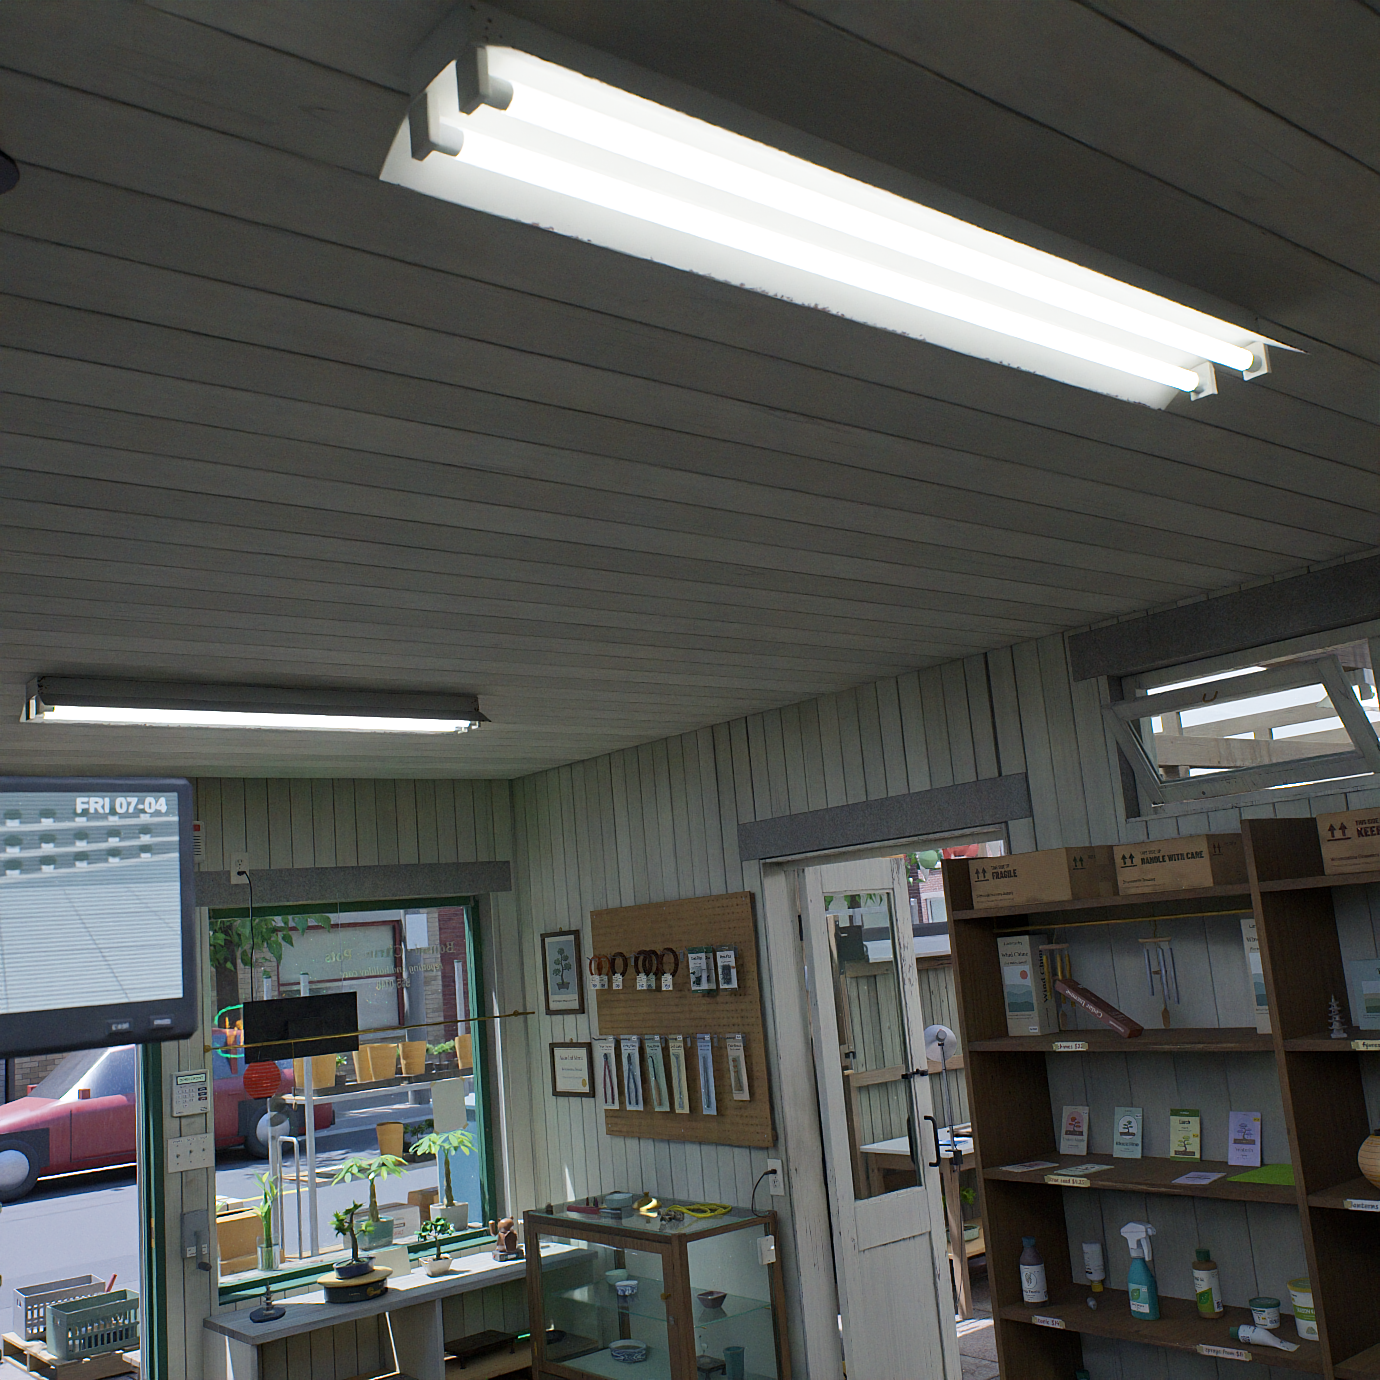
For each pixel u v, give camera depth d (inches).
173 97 50.10
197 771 204.57
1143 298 69.19
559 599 124.69
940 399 85.19
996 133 56.95
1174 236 67.05
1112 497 108.50
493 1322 223.49
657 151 50.16
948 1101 273.45
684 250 58.11
